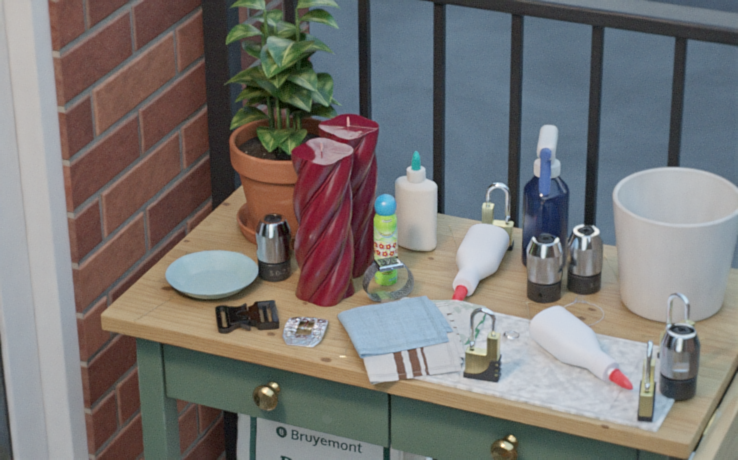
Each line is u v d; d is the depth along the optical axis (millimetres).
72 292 2710
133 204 2804
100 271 2751
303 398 2549
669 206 2611
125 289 2826
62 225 2654
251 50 2667
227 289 2623
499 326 2533
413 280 2598
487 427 2452
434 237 2704
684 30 2571
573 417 2356
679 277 2497
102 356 2800
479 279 2625
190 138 2928
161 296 2618
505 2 2656
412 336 2483
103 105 2677
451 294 2613
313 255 2563
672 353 2351
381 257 2616
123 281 2819
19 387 2701
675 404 2378
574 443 2411
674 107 2647
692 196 2600
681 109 2647
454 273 2661
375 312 2540
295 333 2531
